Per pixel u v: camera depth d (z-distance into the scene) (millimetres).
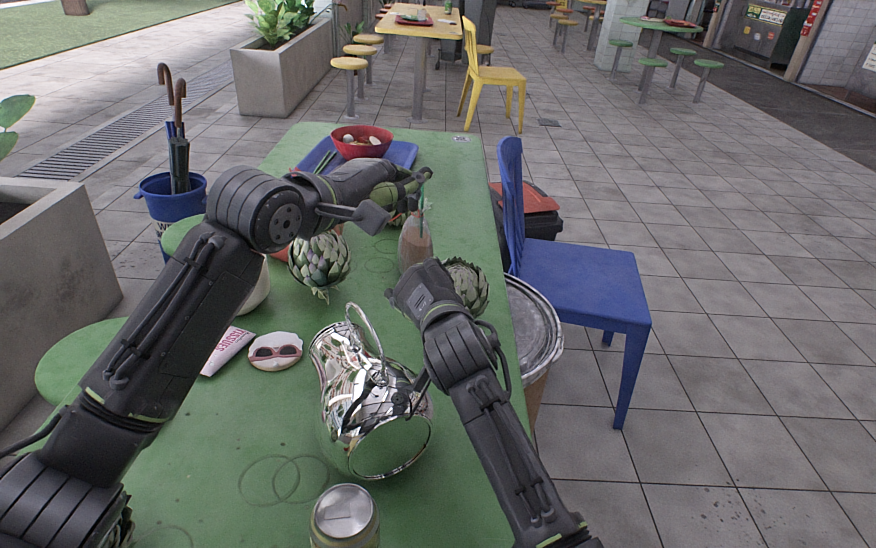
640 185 3549
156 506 577
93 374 396
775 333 2221
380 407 550
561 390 1827
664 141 4466
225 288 425
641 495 1495
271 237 432
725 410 1810
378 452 576
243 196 419
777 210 3374
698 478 1561
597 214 3094
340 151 1425
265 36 4289
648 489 1514
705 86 6656
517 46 8127
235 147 3529
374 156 1425
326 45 5438
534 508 424
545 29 10160
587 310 1495
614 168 3792
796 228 3159
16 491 350
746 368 2010
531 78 6199
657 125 4884
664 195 3432
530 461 437
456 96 5184
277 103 4069
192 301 403
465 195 1356
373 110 4537
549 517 412
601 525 1406
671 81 6333
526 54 7579
